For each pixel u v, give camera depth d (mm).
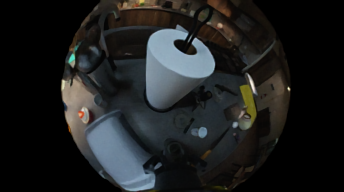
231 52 751
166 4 1144
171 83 113
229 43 1631
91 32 72
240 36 1546
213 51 673
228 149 311
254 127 2015
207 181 710
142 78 327
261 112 2022
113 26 1037
